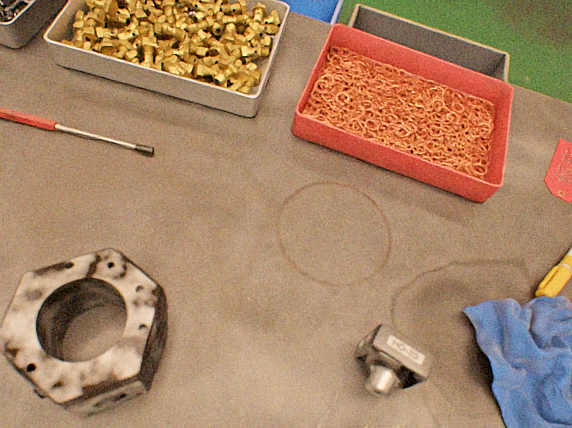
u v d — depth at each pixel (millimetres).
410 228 480
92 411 339
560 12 2189
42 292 327
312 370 396
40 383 299
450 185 499
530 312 432
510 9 2139
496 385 404
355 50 585
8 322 314
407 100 556
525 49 2015
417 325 430
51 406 353
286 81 552
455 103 563
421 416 392
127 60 506
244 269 430
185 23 532
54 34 496
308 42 590
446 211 497
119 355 315
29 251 407
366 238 466
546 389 402
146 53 501
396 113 544
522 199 521
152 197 451
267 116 522
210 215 451
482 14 2087
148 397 366
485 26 2049
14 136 460
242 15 553
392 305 436
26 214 423
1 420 344
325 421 378
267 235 451
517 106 593
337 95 545
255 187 475
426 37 1155
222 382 380
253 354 395
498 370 398
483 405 404
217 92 492
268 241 448
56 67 509
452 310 443
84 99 494
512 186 528
